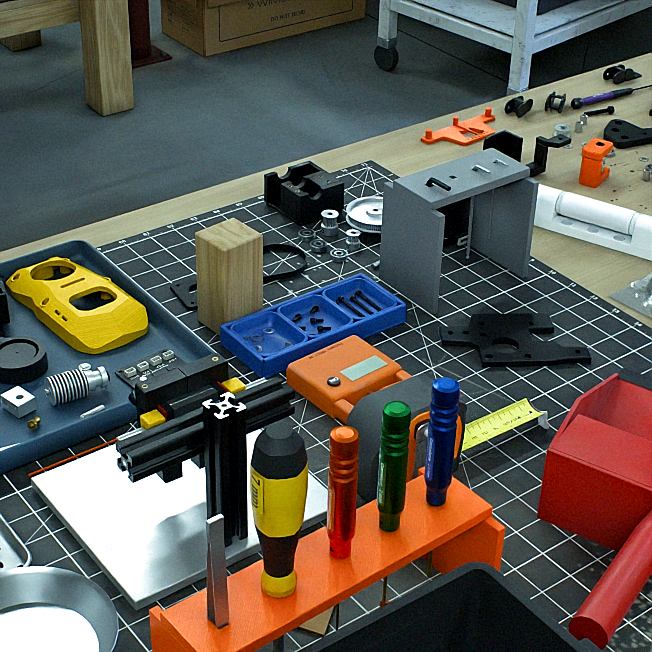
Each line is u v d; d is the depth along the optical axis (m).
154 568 0.822
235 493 0.829
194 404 0.824
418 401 0.868
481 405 0.992
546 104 1.449
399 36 3.704
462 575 0.718
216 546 0.667
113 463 0.907
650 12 3.930
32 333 1.052
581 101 1.459
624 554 0.755
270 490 0.664
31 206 2.813
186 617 0.700
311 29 3.715
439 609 0.720
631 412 0.985
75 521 0.856
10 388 0.990
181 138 3.112
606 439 0.864
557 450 0.854
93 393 0.987
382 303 1.093
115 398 0.983
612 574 0.741
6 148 3.045
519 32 3.103
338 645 0.677
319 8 3.697
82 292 1.063
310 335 1.034
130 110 3.238
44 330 1.056
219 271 1.025
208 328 1.070
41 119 3.182
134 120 3.190
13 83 3.361
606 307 1.113
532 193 1.103
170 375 0.823
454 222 1.181
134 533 0.848
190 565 0.825
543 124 1.427
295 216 1.216
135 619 0.800
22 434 0.944
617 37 3.746
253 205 1.248
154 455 0.790
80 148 3.054
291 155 3.050
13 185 2.891
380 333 1.071
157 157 3.024
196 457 0.868
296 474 0.661
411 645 0.720
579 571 0.845
